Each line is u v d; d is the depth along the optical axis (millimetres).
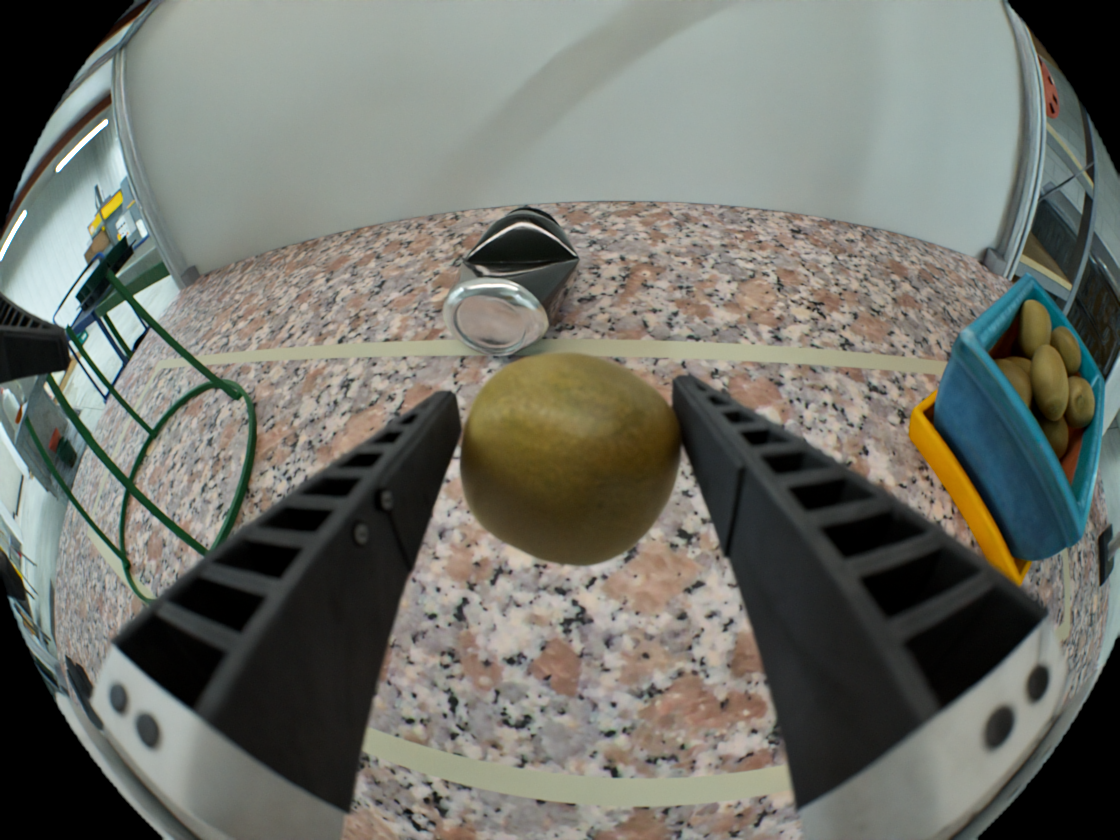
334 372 301
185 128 293
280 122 333
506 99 337
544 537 82
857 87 253
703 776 125
